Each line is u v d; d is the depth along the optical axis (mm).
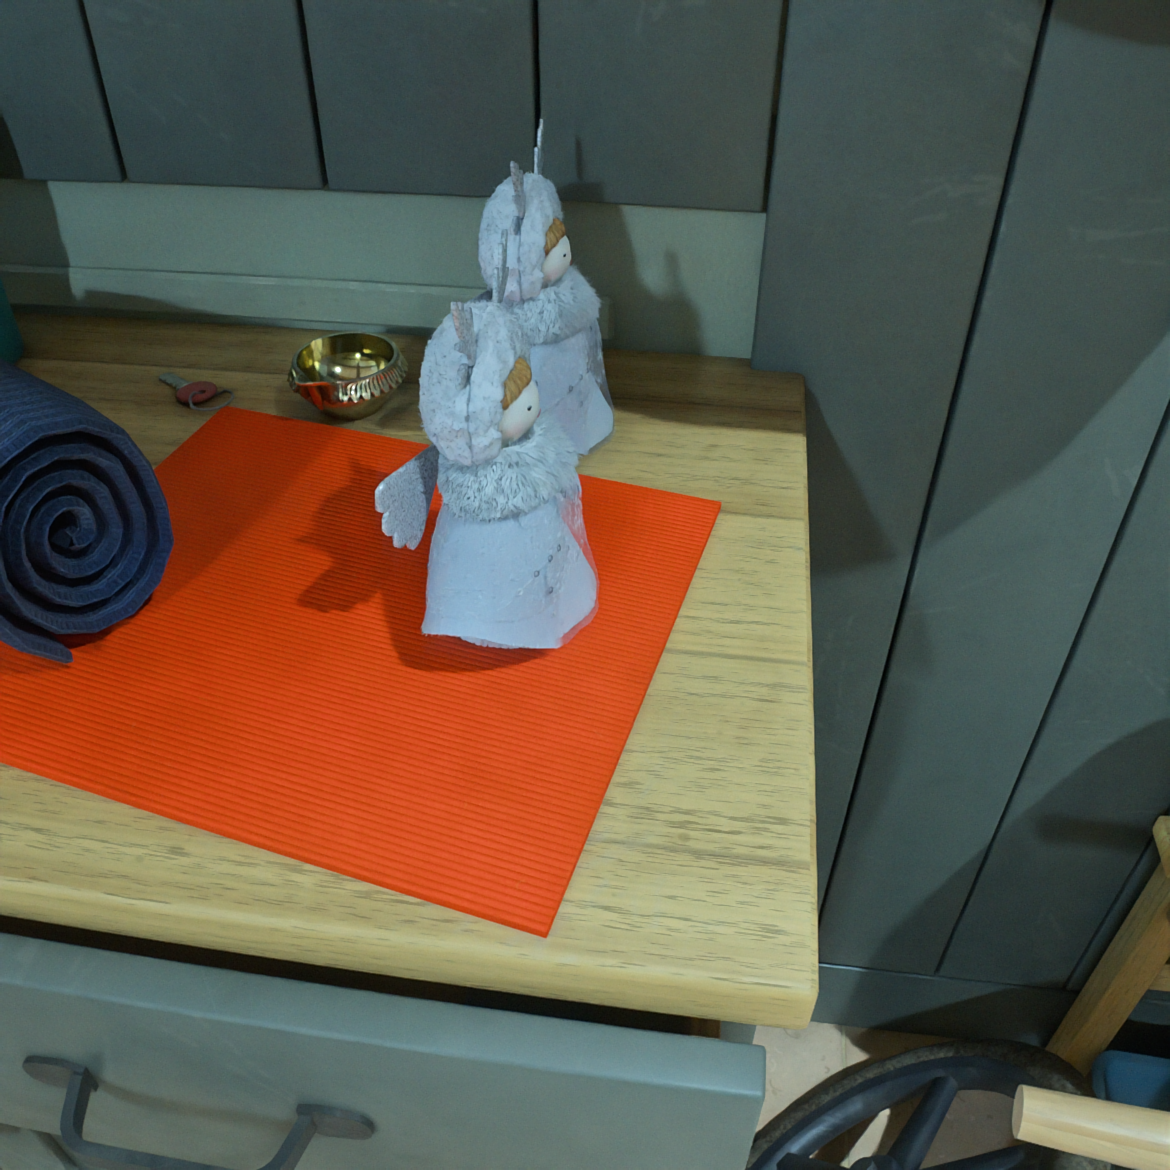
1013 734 840
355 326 710
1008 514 709
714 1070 365
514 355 412
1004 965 1049
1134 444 662
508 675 461
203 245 687
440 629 434
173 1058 409
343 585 506
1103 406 649
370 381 599
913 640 793
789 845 399
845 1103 1038
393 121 600
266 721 441
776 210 602
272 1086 411
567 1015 484
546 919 371
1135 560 718
